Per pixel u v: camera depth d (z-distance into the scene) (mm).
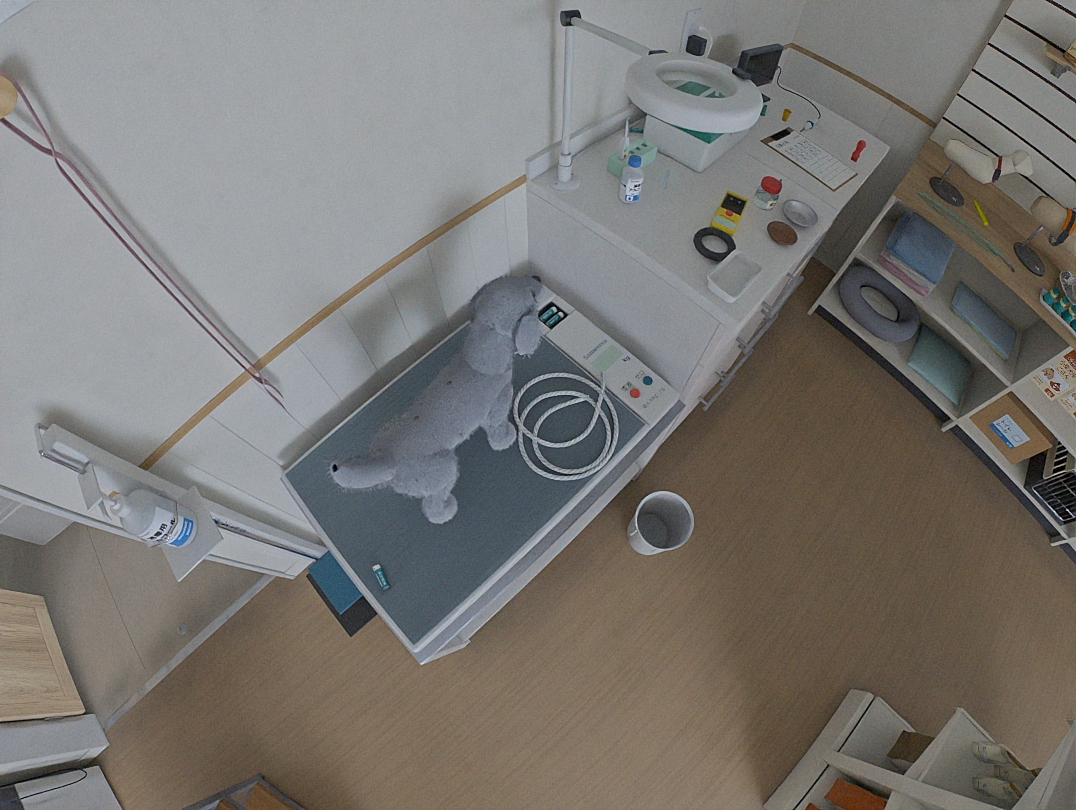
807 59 1340
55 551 1422
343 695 1248
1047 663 1094
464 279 1051
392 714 1225
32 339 412
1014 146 948
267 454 936
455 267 997
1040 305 960
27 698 912
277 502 1077
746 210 901
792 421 1598
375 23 490
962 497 1425
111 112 341
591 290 1067
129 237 450
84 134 333
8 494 473
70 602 1334
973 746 700
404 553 857
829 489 1480
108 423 578
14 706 848
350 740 1186
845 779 968
